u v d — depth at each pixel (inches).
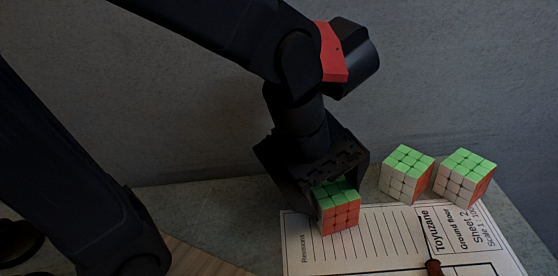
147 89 19.39
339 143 16.85
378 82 20.81
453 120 23.27
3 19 16.41
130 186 23.57
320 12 17.88
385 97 21.52
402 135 23.56
